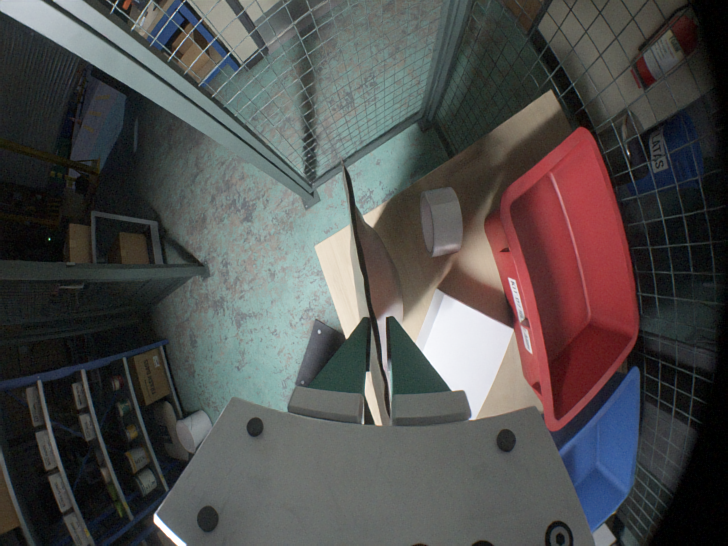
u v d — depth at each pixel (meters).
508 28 0.965
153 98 0.382
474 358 0.270
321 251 0.440
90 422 0.886
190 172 1.891
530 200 0.289
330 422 0.060
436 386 0.069
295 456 0.051
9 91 1.257
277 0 1.353
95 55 0.233
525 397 0.253
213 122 0.539
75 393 0.877
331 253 0.432
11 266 0.408
